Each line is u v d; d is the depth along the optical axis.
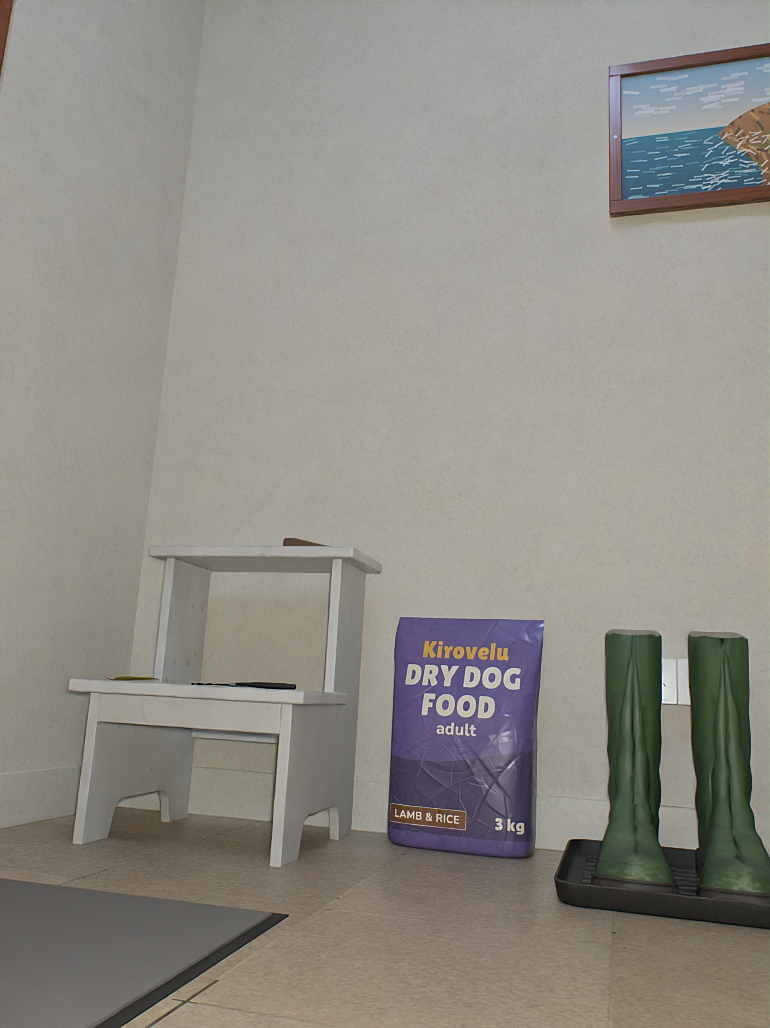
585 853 1.396
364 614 1.654
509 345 1.695
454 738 1.409
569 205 1.726
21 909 0.891
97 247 1.665
